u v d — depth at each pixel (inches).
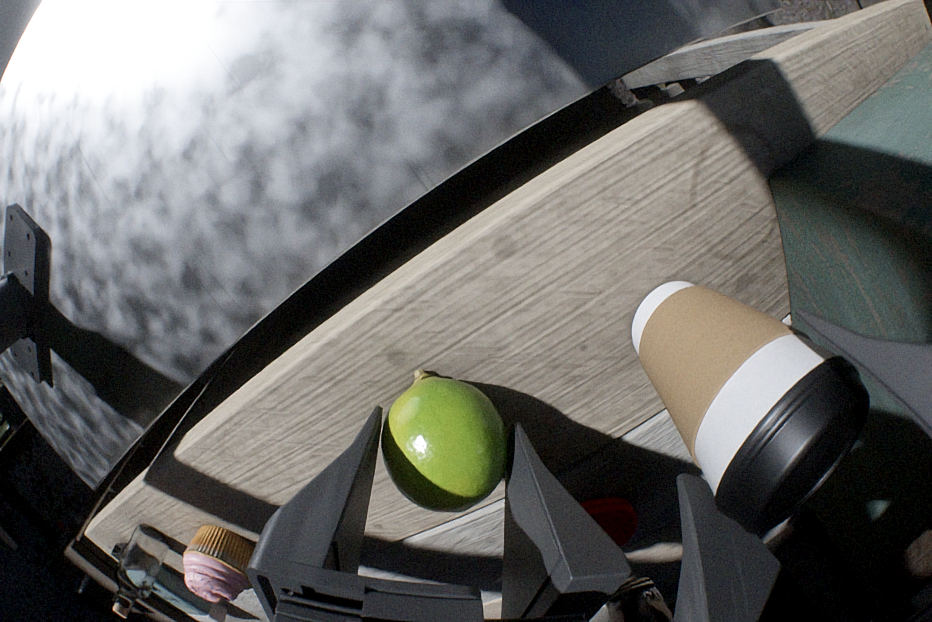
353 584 2.83
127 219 7.26
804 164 4.82
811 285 5.57
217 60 6.00
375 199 7.84
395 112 7.07
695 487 3.97
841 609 7.85
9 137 4.92
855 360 1.98
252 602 11.70
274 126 6.91
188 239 7.75
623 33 6.42
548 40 6.53
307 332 32.57
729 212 5.73
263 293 8.55
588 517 4.10
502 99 7.09
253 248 8.04
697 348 4.39
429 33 6.36
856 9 21.91
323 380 6.64
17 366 8.73
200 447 7.30
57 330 8.30
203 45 5.76
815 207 4.46
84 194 6.68
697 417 3.97
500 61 6.72
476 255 5.84
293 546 3.06
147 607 12.64
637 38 6.46
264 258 8.18
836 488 6.42
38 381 8.71
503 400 7.10
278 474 7.72
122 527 9.41
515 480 5.38
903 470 3.29
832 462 3.01
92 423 10.18
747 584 2.65
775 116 4.89
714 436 3.60
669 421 7.84
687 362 4.47
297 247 8.14
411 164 7.58
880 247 3.18
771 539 15.14
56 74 4.74
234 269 8.21
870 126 3.84
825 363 2.69
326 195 7.70
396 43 6.41
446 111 7.14
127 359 9.03
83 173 6.42
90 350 8.77
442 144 7.44
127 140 6.37
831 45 3.94
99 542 10.51
